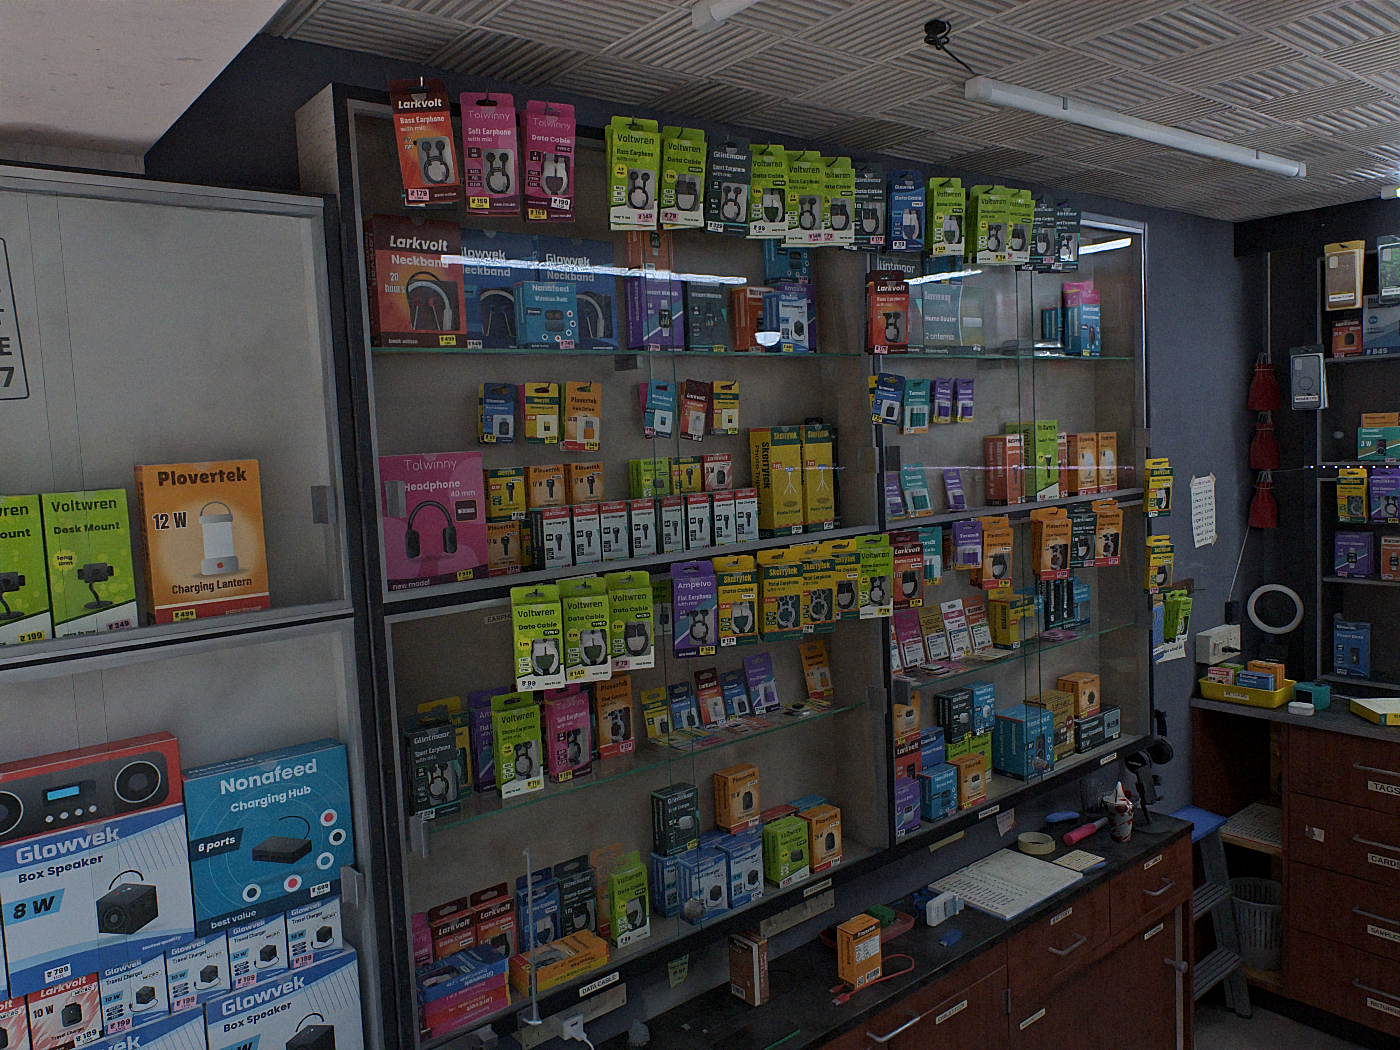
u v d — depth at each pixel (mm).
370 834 1422
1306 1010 3086
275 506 1418
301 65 1479
